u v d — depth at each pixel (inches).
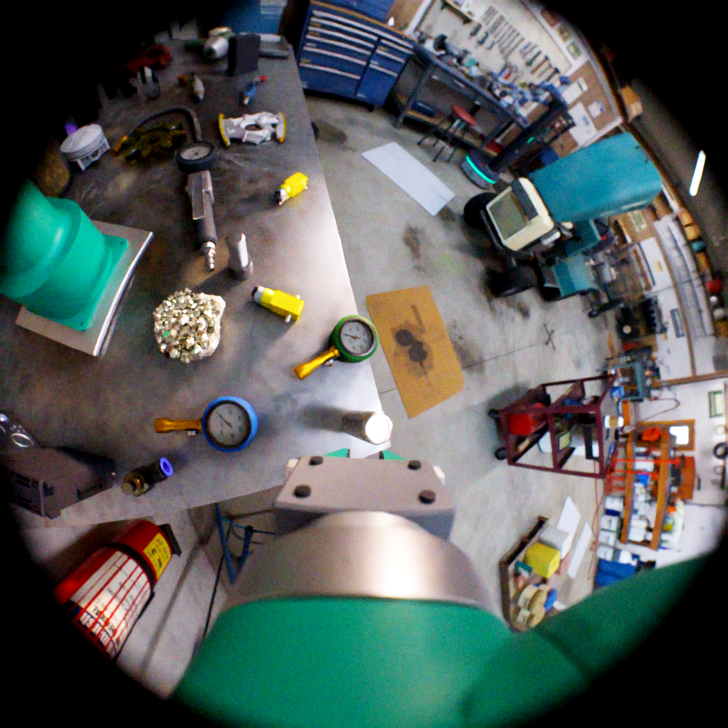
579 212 39.58
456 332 63.83
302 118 13.40
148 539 10.70
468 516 55.52
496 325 72.93
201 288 9.15
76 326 5.74
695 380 74.11
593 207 36.72
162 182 8.51
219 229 9.82
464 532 54.15
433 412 55.90
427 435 54.10
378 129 71.11
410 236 63.65
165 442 7.50
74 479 3.85
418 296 60.08
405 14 33.97
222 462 8.43
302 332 10.91
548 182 42.05
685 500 112.05
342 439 10.82
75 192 5.73
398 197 65.42
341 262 12.43
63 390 5.42
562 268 75.81
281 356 10.32
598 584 101.52
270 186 11.37
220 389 8.95
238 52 9.19
